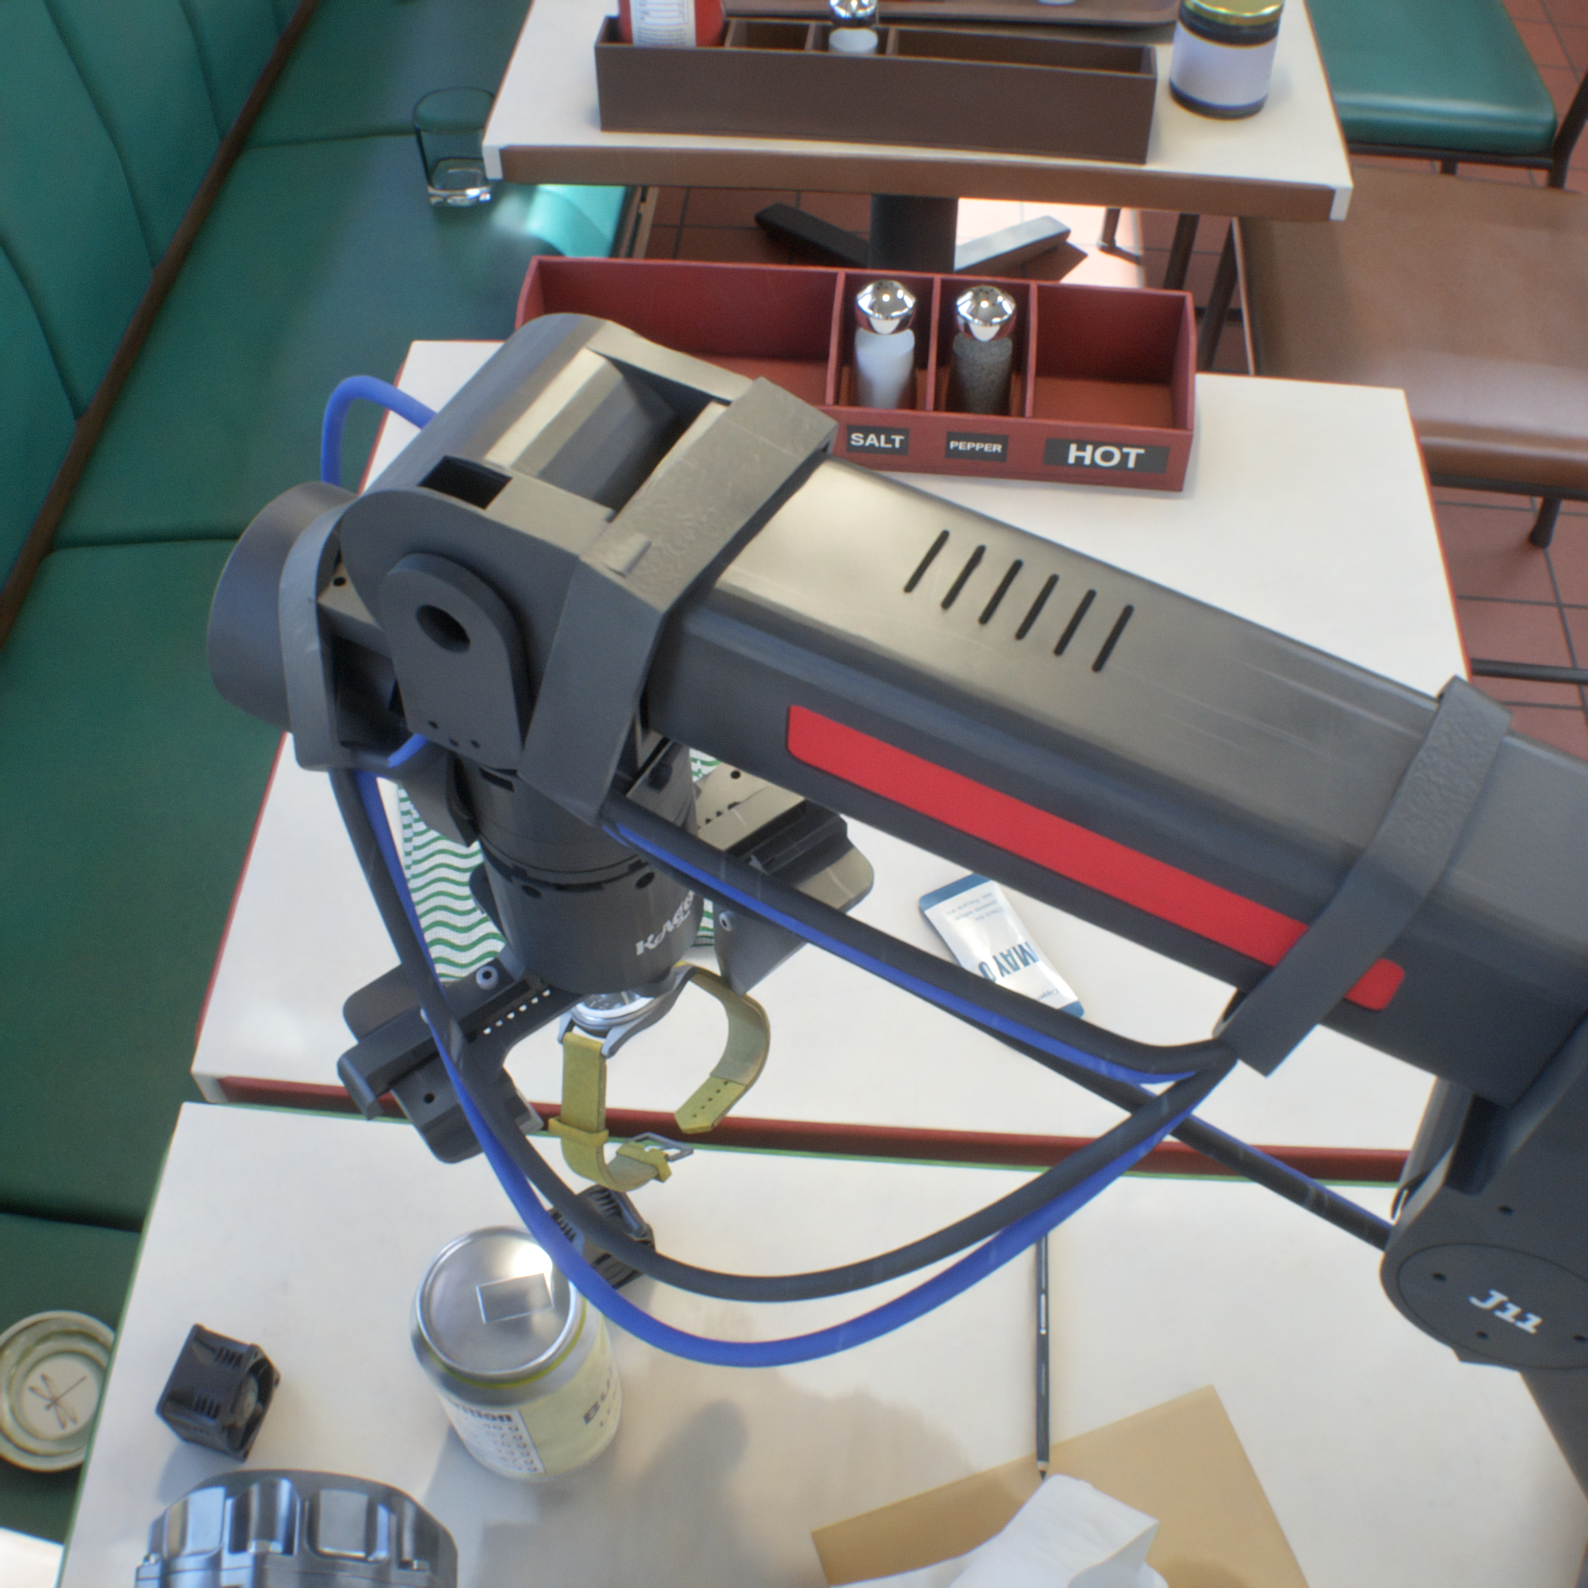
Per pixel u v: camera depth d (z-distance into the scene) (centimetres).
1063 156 119.5
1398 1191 35.6
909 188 121.8
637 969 48.6
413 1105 48.6
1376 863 29.8
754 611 33.2
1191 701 32.1
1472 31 181.3
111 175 145.0
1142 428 96.6
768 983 81.2
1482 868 30.1
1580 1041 28.9
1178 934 33.3
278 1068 78.8
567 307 104.8
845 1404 69.5
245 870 85.3
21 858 121.3
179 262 180.4
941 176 120.7
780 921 36.5
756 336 105.2
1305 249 156.3
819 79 117.1
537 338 36.9
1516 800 31.0
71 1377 97.6
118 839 121.4
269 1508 53.9
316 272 159.4
